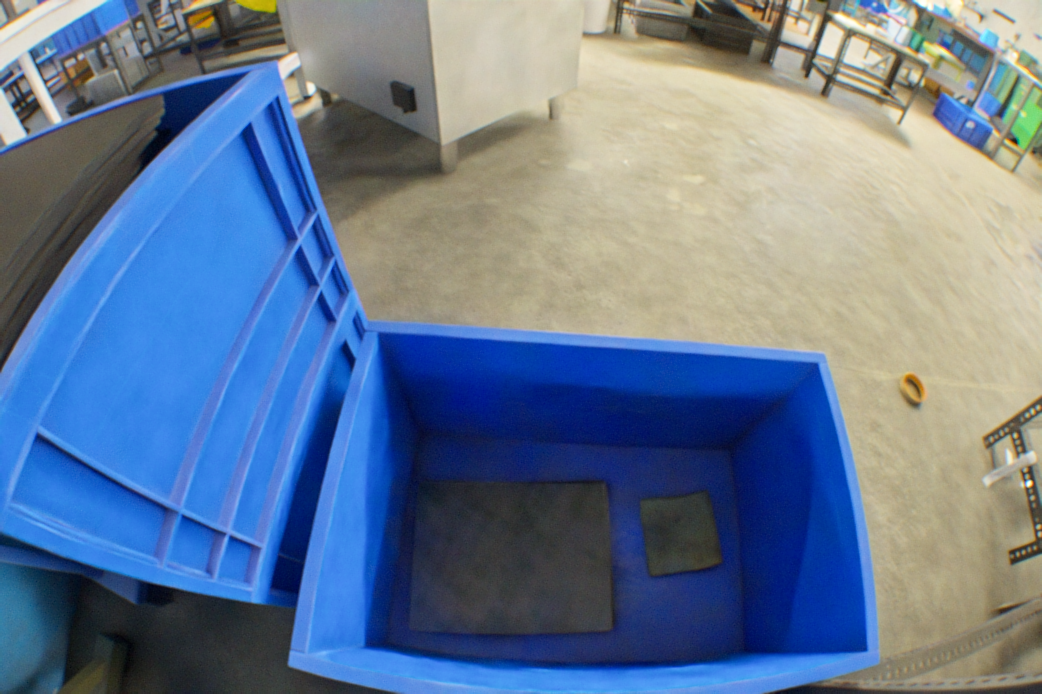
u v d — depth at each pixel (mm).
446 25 860
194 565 285
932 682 216
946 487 687
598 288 991
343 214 1144
